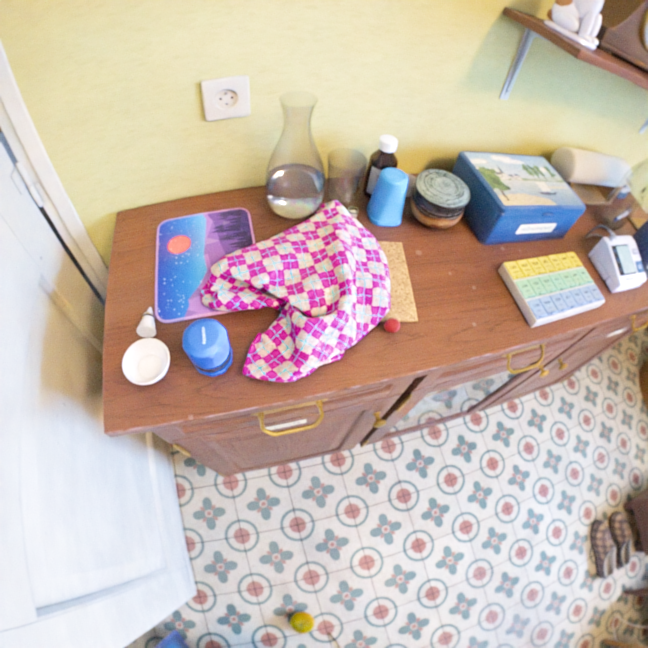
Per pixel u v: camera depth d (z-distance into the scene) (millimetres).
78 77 395
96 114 463
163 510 984
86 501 575
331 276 535
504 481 1283
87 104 441
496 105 632
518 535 1173
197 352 439
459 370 676
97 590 496
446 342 554
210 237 617
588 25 339
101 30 347
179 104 504
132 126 509
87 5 305
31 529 386
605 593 1020
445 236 670
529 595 1047
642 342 1692
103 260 755
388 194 605
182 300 550
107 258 755
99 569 524
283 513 1184
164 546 910
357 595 1054
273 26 428
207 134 572
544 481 1285
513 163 666
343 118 612
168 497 1071
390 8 428
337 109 592
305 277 539
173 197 672
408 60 521
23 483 410
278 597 1033
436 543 1158
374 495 1239
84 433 650
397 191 599
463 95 602
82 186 572
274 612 1004
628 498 1239
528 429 1397
